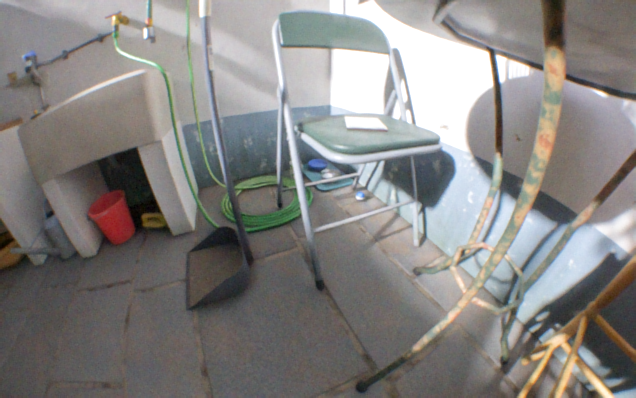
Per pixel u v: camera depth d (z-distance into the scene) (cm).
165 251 76.5
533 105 34.9
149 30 61.8
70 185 55.9
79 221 59.7
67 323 34.3
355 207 105.2
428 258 74.4
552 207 35.4
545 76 8.2
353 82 105.5
